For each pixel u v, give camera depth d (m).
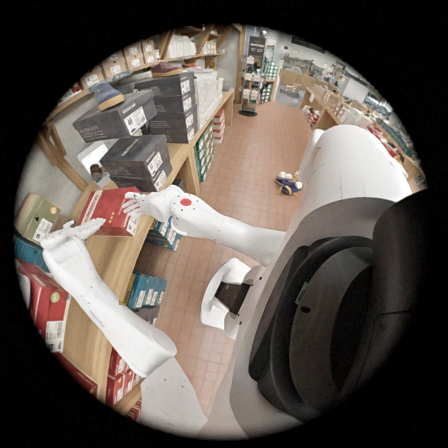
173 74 0.543
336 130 0.108
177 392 0.131
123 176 0.686
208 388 0.908
